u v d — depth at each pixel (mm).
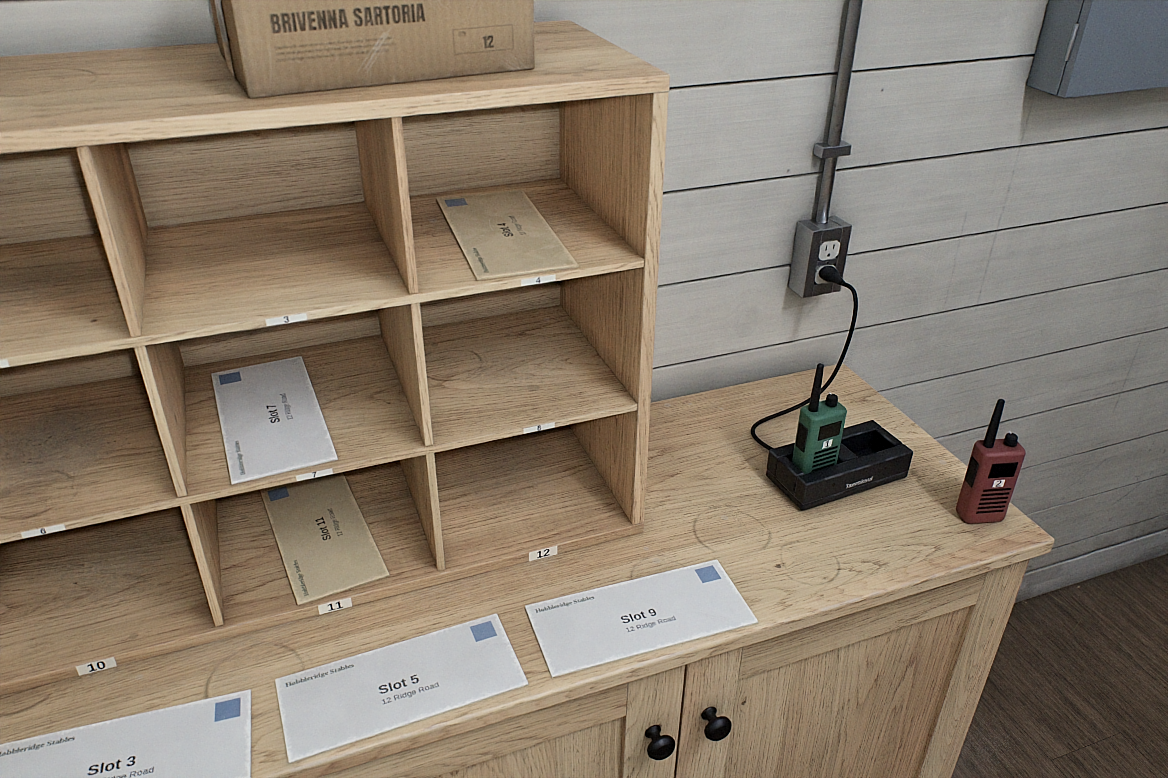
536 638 999
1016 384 1740
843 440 1244
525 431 1001
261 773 857
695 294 1355
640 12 1110
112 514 873
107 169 786
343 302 857
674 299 1346
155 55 891
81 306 845
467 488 1192
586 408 1031
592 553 1114
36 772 852
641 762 1089
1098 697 1918
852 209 1381
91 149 721
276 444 962
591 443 1229
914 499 1208
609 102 956
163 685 941
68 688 937
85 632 979
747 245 1344
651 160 887
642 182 914
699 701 1069
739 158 1265
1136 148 1533
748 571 1090
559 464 1237
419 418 967
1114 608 2133
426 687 939
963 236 1497
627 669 967
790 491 1191
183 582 1043
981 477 1124
